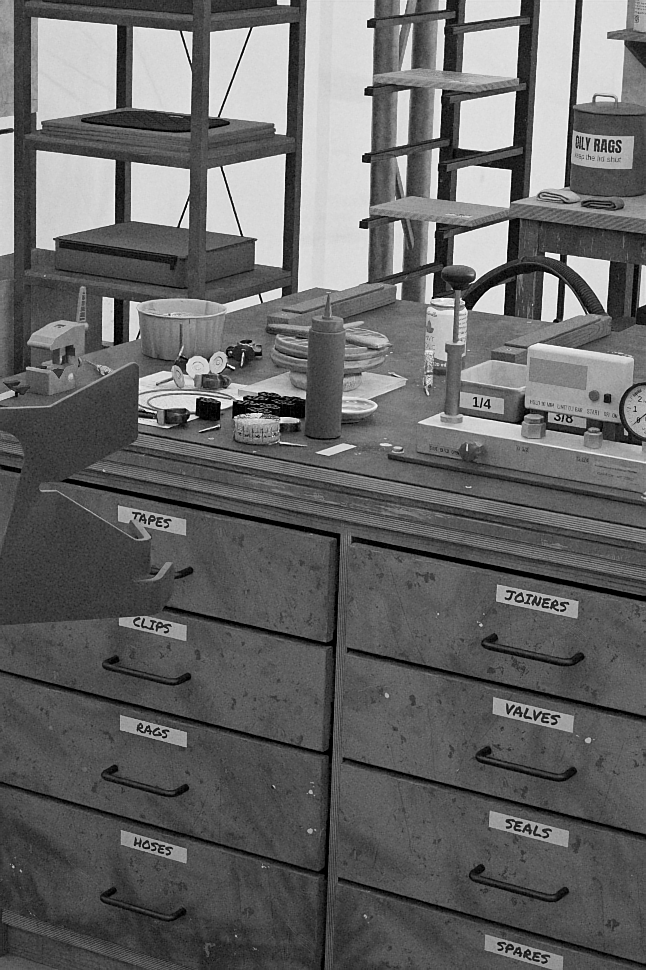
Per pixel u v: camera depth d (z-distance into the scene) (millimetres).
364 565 3400
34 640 3738
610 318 4295
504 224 7073
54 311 7164
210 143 6632
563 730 3294
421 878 3466
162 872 3708
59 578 2525
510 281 6604
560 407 3414
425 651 3380
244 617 3525
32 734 3781
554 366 3405
